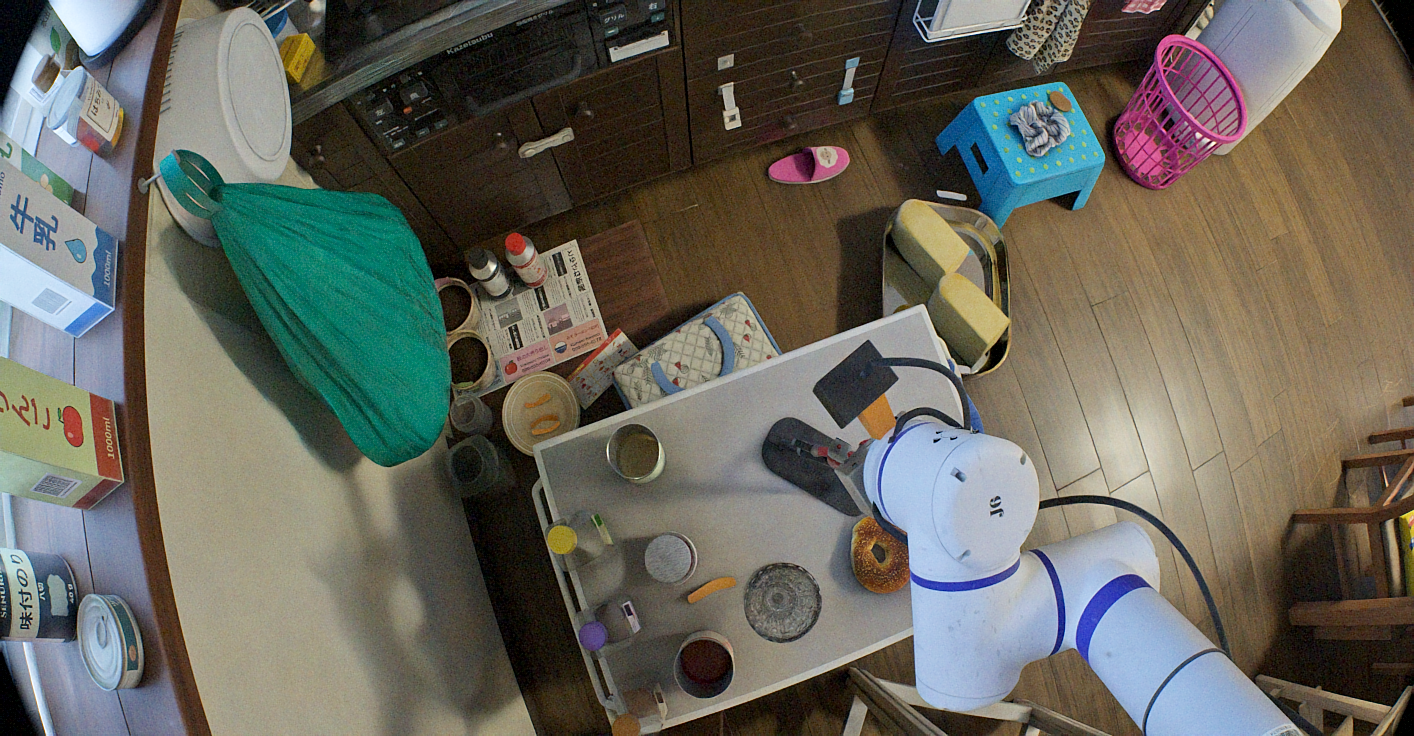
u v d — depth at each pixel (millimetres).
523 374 1658
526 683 1499
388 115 1080
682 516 980
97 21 448
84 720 348
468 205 1471
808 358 1026
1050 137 1506
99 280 409
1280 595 1489
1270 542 1527
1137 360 1653
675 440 1003
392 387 863
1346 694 1383
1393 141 1876
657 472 962
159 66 510
